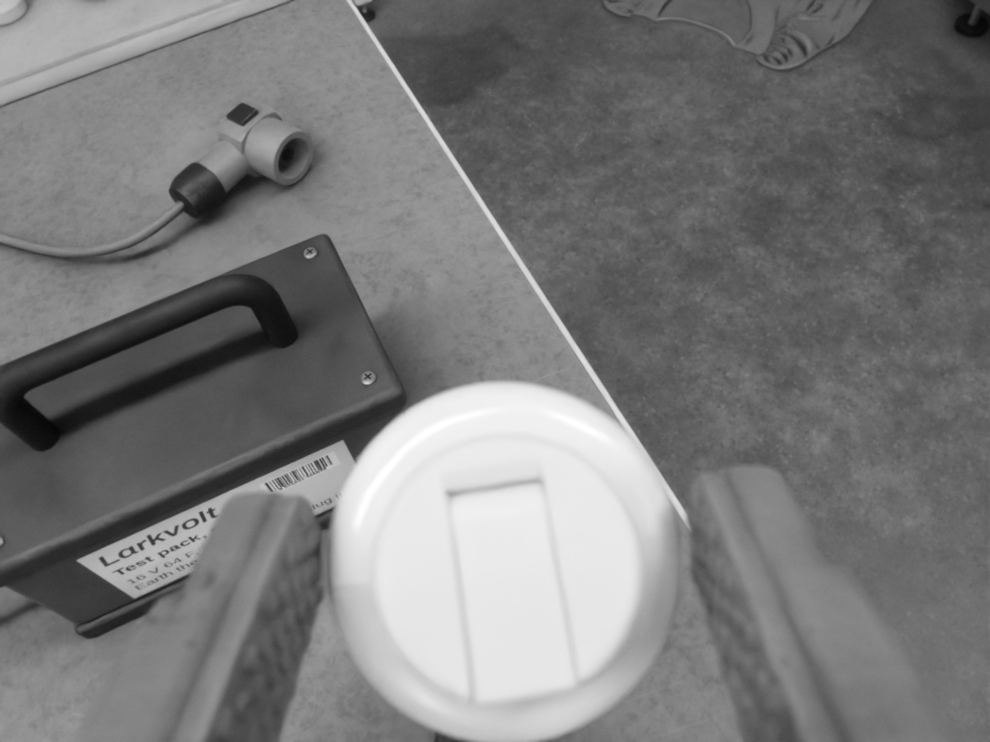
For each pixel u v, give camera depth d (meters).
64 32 1.666
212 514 0.333
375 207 0.490
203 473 0.311
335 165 0.511
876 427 1.233
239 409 0.324
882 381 1.273
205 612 0.087
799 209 1.467
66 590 0.329
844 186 1.487
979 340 1.297
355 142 0.520
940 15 1.714
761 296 1.375
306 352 0.336
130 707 0.076
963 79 1.608
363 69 0.558
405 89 0.546
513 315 0.440
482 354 0.429
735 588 0.090
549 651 0.089
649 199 1.508
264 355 0.337
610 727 0.330
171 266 0.478
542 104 1.666
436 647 0.088
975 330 1.307
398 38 1.817
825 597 0.083
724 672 0.095
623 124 1.616
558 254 1.458
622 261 1.438
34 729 0.347
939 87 1.601
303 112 0.540
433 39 1.805
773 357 1.312
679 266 1.422
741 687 0.087
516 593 0.090
